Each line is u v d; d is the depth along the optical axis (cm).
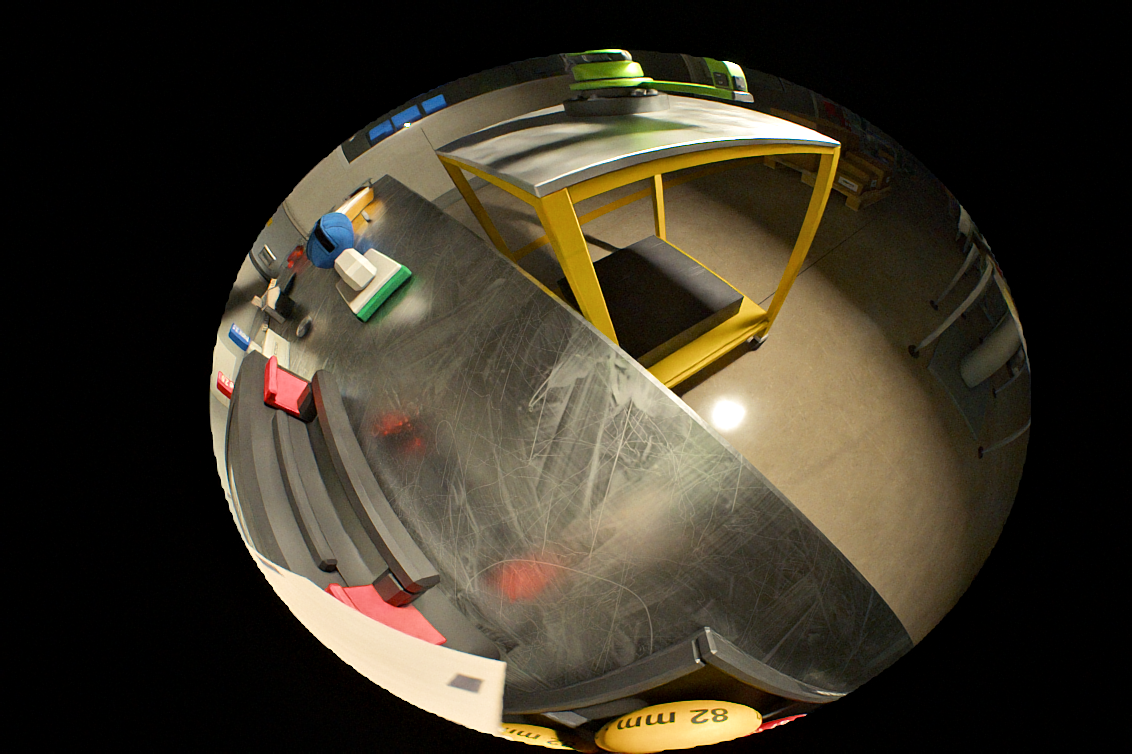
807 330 112.5
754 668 8.5
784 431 101.1
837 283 118.8
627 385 16.6
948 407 91.5
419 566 9.3
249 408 7.5
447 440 16.8
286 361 22.6
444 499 15.6
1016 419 68.6
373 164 95.7
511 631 12.6
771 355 110.8
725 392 108.3
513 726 5.9
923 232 130.9
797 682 8.2
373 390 18.9
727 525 13.7
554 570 13.8
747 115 28.0
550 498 15.1
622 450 15.5
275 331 28.1
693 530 13.8
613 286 89.8
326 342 22.2
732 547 13.2
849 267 121.5
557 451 15.8
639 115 27.5
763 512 13.6
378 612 7.1
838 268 121.8
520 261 142.7
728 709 6.0
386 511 10.6
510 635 12.5
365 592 7.6
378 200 36.6
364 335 21.1
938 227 135.3
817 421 100.5
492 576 13.9
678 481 14.7
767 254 127.8
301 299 28.3
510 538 14.6
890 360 103.5
